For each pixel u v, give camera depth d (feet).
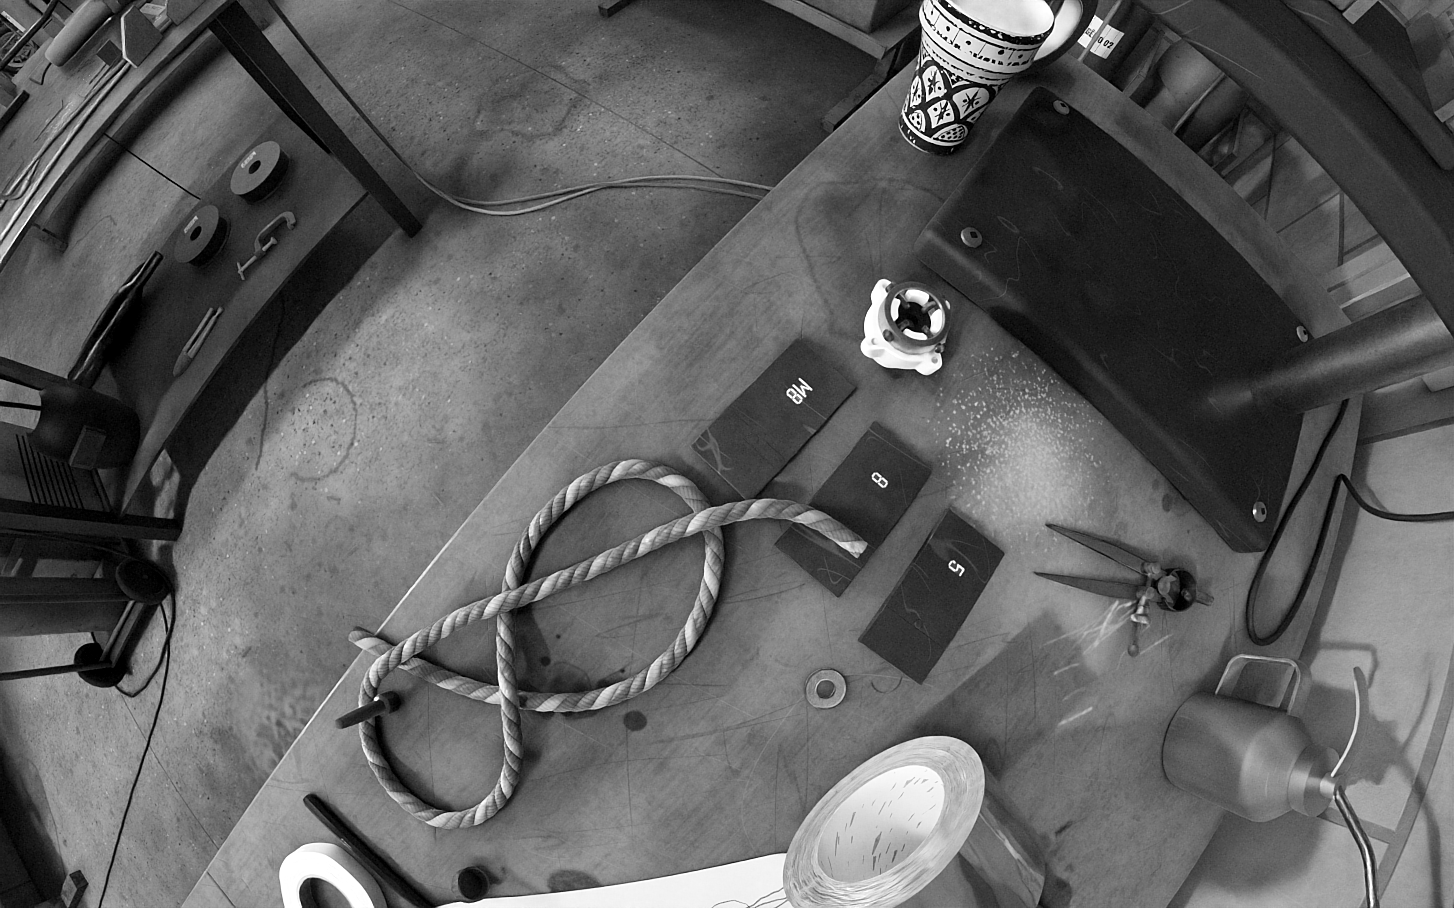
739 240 1.148
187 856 2.955
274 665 3.513
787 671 0.937
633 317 4.223
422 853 0.831
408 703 0.912
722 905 0.815
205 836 3.039
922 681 0.910
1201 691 0.891
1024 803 0.855
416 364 4.144
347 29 5.385
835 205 1.173
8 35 5.556
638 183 4.505
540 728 0.908
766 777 0.887
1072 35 1.158
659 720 0.915
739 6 5.210
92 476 3.639
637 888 0.824
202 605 3.609
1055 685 0.915
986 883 0.507
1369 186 0.321
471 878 0.802
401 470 3.930
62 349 4.294
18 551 2.423
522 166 4.620
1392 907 0.355
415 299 4.292
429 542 3.796
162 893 2.794
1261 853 0.695
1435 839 0.359
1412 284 1.017
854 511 0.989
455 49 5.118
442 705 0.914
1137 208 1.063
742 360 1.081
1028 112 1.128
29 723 3.099
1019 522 0.999
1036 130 1.113
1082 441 1.038
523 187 4.557
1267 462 0.906
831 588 0.955
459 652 0.941
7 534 2.258
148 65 1.644
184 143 5.035
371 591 3.695
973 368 1.078
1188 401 0.941
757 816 0.868
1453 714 0.457
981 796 0.589
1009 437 1.041
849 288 1.120
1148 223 1.053
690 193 4.513
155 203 4.784
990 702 0.913
